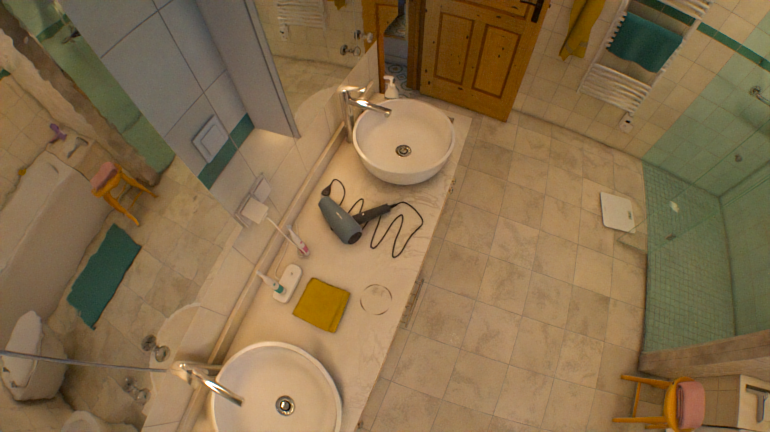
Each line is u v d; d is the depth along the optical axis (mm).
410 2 1842
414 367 1576
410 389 1522
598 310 1666
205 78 549
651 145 2037
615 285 1732
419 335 1656
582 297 1711
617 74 1662
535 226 1942
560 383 1488
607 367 1502
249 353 833
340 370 916
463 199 2042
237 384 844
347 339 961
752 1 881
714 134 1634
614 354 1533
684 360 1136
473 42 1883
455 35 1899
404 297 1023
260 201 892
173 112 506
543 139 2288
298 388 868
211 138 618
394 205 1159
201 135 592
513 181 2104
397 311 1002
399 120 1329
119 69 365
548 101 2208
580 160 2195
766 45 988
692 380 1061
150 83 432
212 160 662
